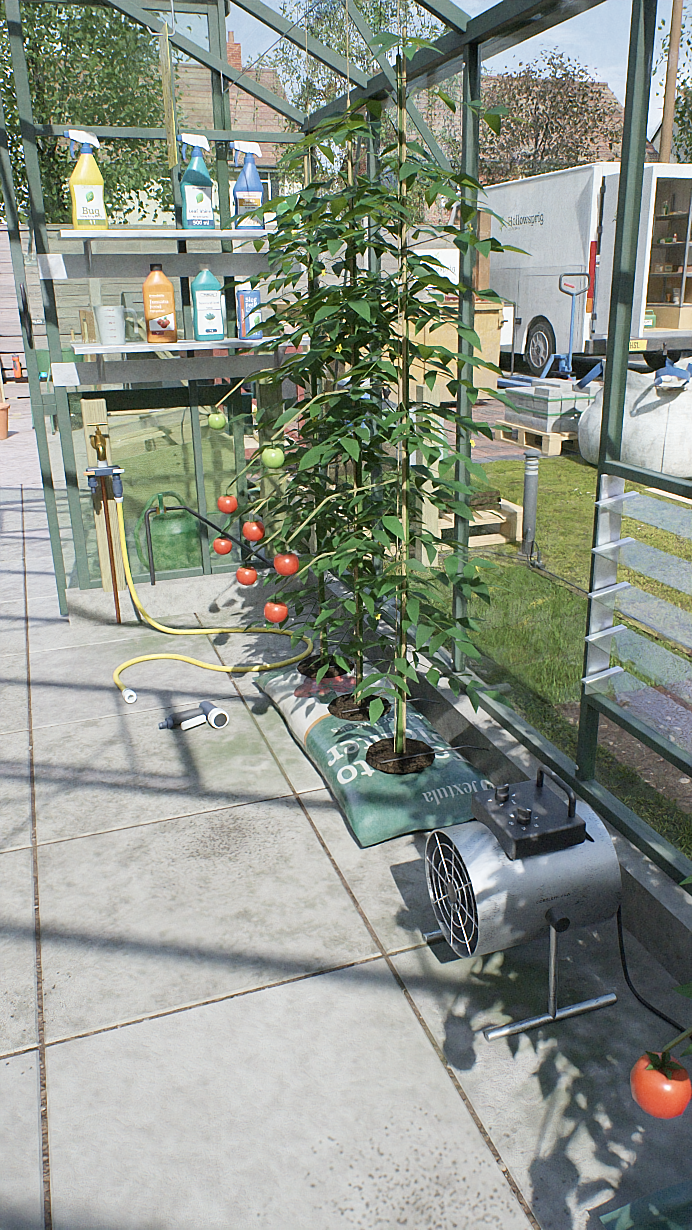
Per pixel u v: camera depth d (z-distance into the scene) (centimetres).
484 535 428.3
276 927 172.9
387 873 188.2
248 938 170.2
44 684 281.3
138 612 333.1
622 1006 152.7
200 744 242.6
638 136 150.7
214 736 246.8
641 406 542.3
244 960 164.6
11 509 506.1
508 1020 150.0
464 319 215.9
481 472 175.0
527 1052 143.9
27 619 338.1
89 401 304.7
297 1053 144.6
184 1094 137.6
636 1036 146.6
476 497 421.4
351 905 178.7
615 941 167.7
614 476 169.2
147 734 248.6
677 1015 150.6
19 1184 124.3
